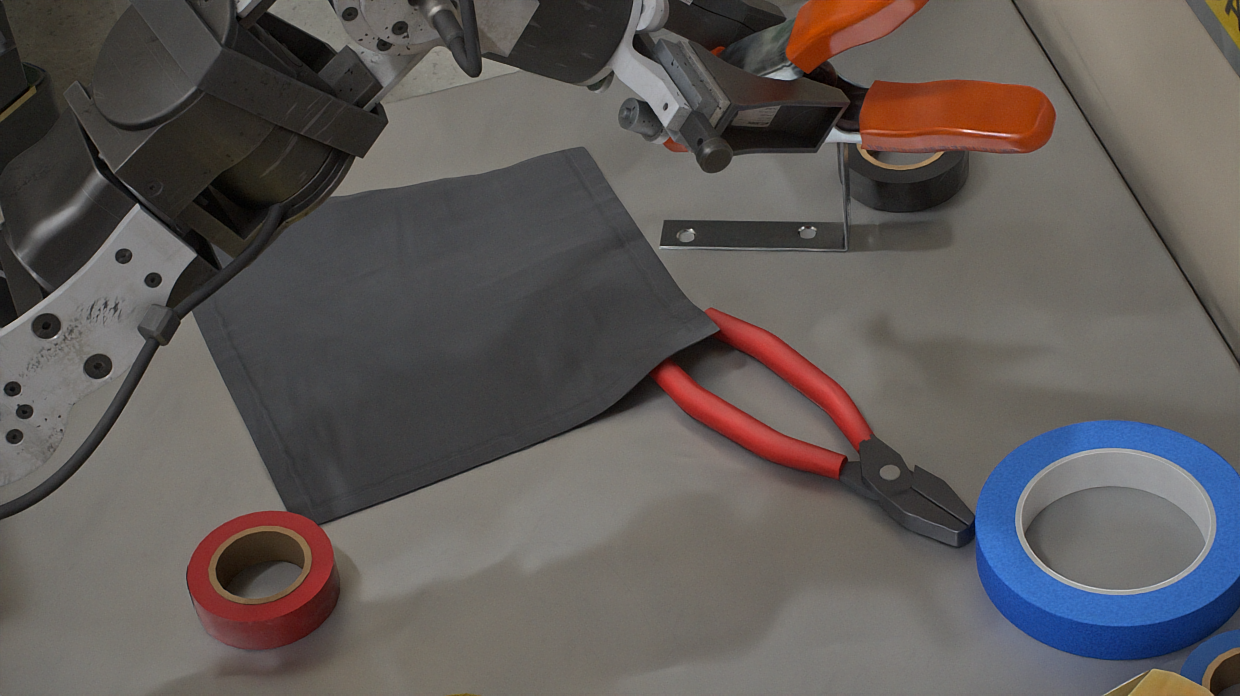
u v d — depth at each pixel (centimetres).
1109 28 139.4
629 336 134.4
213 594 123.4
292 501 129.2
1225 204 129.9
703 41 118.9
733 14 118.3
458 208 141.3
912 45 148.0
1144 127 138.1
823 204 140.1
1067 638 118.7
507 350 134.8
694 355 133.6
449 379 133.7
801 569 123.8
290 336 136.7
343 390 133.9
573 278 137.8
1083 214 137.9
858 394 130.9
